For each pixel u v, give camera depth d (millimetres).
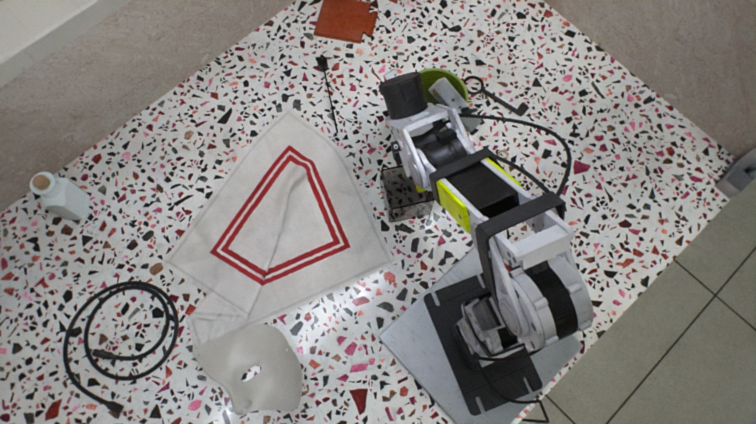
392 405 926
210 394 932
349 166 1066
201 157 1073
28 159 989
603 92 1120
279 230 1009
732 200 1820
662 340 1674
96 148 1079
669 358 1656
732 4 876
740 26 890
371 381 939
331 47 1154
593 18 1117
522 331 569
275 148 1078
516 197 609
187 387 935
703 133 1090
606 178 1059
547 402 1616
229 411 923
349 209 1037
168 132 1090
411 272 1000
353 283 993
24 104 898
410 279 996
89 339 961
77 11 309
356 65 1140
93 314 968
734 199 1821
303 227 1026
